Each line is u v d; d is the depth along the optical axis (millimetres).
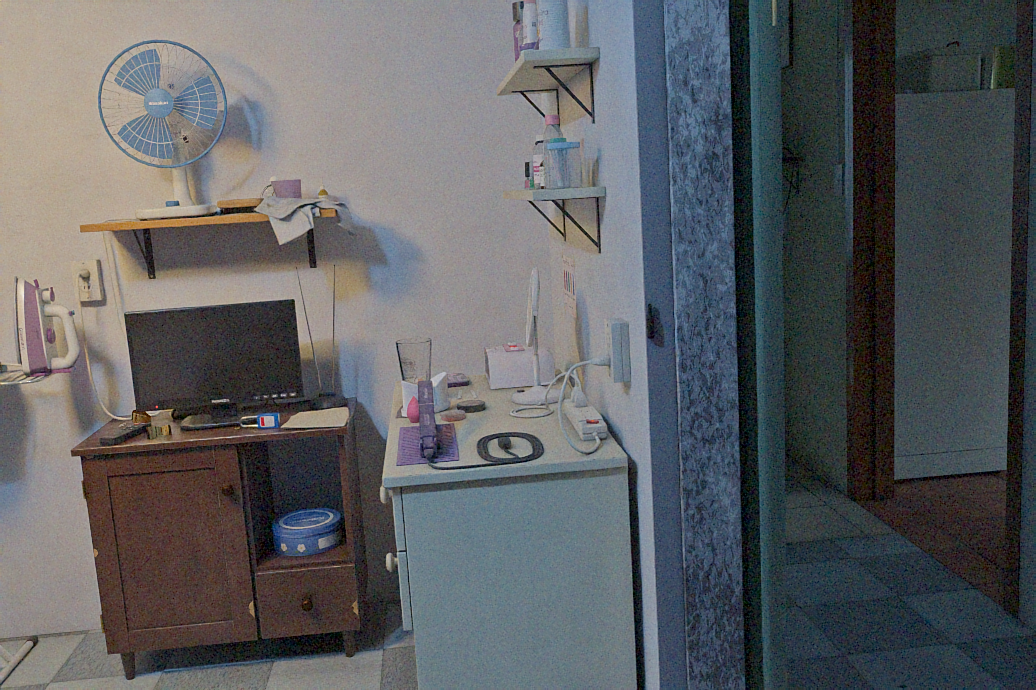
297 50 2742
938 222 3662
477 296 2901
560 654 1877
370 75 2772
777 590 1761
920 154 3614
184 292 2815
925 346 3735
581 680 1890
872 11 3368
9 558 2886
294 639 2795
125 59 2701
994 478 3821
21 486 2856
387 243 2851
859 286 3520
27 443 2839
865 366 3570
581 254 2309
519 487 1816
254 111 2756
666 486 1712
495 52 2796
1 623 2914
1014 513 2628
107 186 2749
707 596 1740
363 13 2744
